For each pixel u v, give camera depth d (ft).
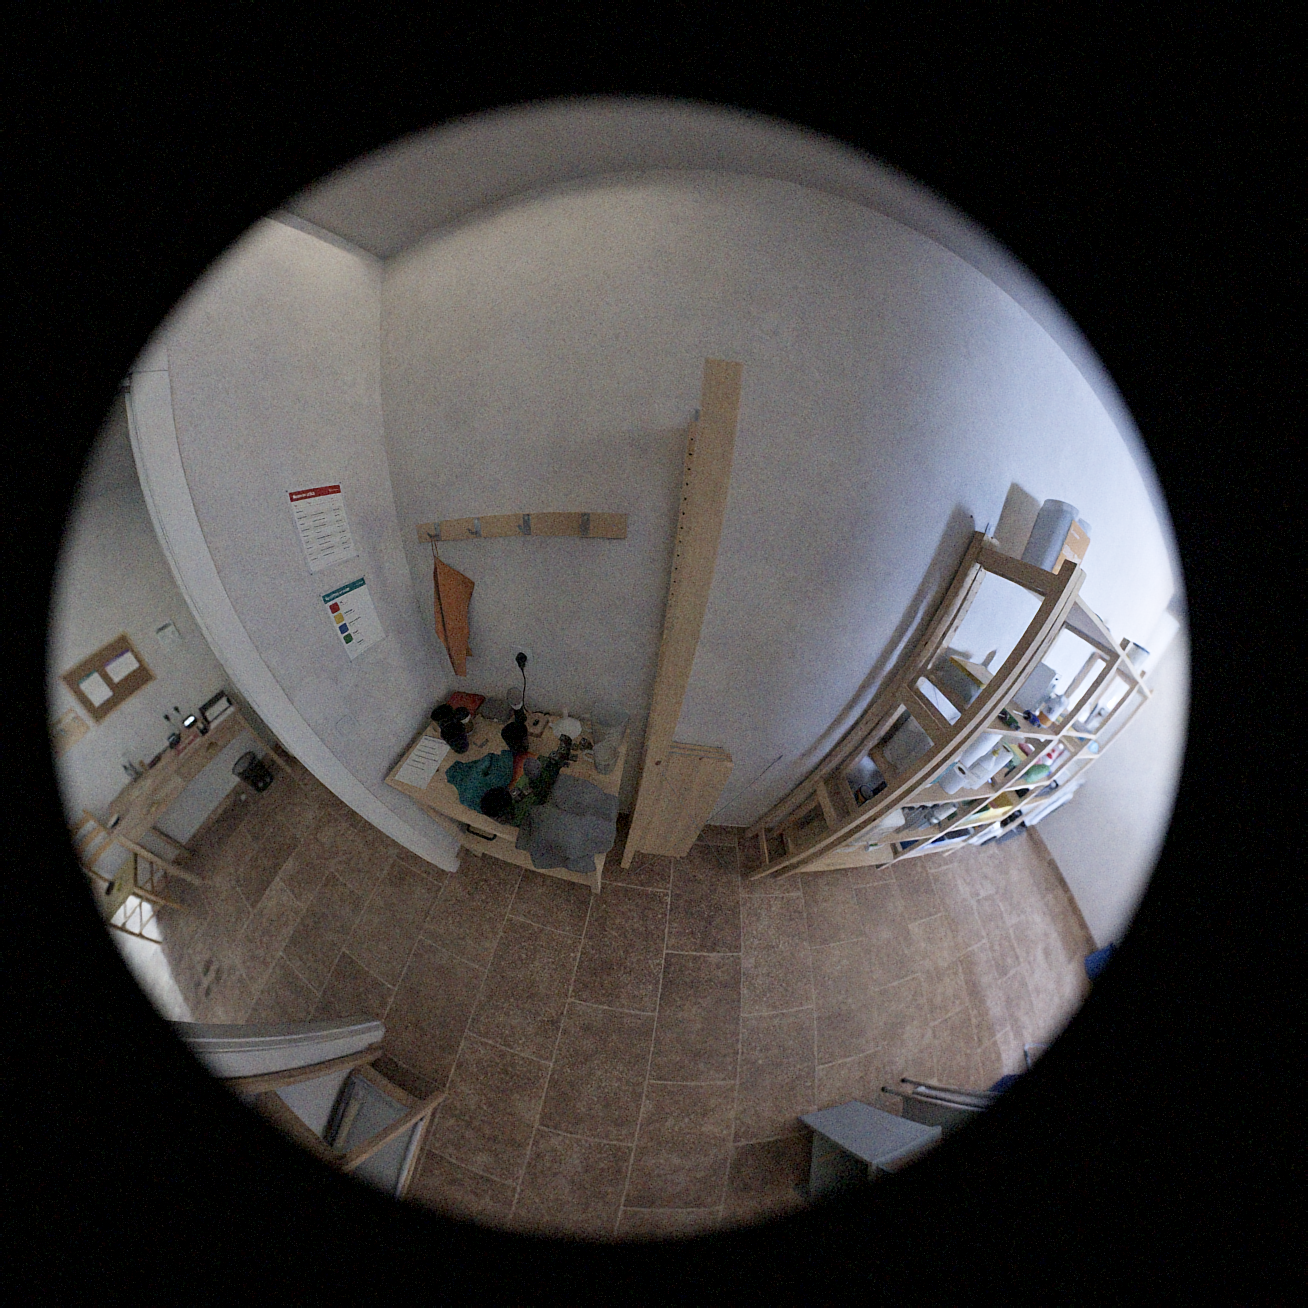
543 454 1.640
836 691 2.353
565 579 2.244
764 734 2.891
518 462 1.692
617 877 3.845
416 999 1.683
